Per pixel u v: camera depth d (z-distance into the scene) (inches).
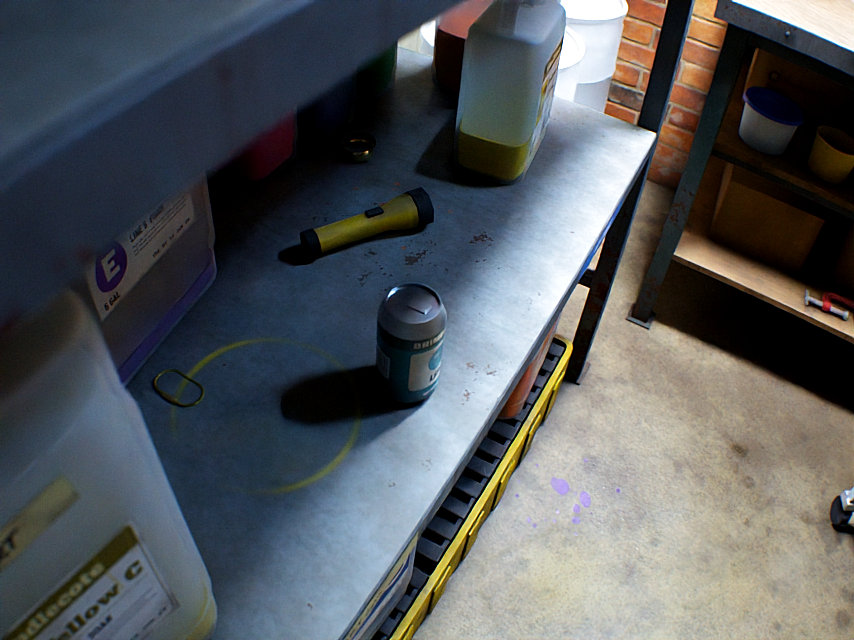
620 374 66.73
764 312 73.88
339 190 39.11
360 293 33.68
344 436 28.17
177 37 6.26
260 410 28.78
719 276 62.93
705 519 55.95
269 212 37.53
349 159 40.87
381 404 29.35
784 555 53.33
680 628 49.12
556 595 51.20
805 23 44.70
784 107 54.90
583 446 60.89
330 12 7.86
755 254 64.78
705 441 61.60
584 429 62.15
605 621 49.68
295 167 40.47
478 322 32.80
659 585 51.76
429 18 10.10
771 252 63.70
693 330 71.30
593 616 49.98
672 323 71.83
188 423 28.09
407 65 50.13
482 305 33.56
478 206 38.76
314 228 36.77
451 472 27.30
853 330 58.78
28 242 5.38
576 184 40.86
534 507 56.57
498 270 35.29
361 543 25.00
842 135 54.58
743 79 67.00
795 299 61.15
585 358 63.55
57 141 5.26
